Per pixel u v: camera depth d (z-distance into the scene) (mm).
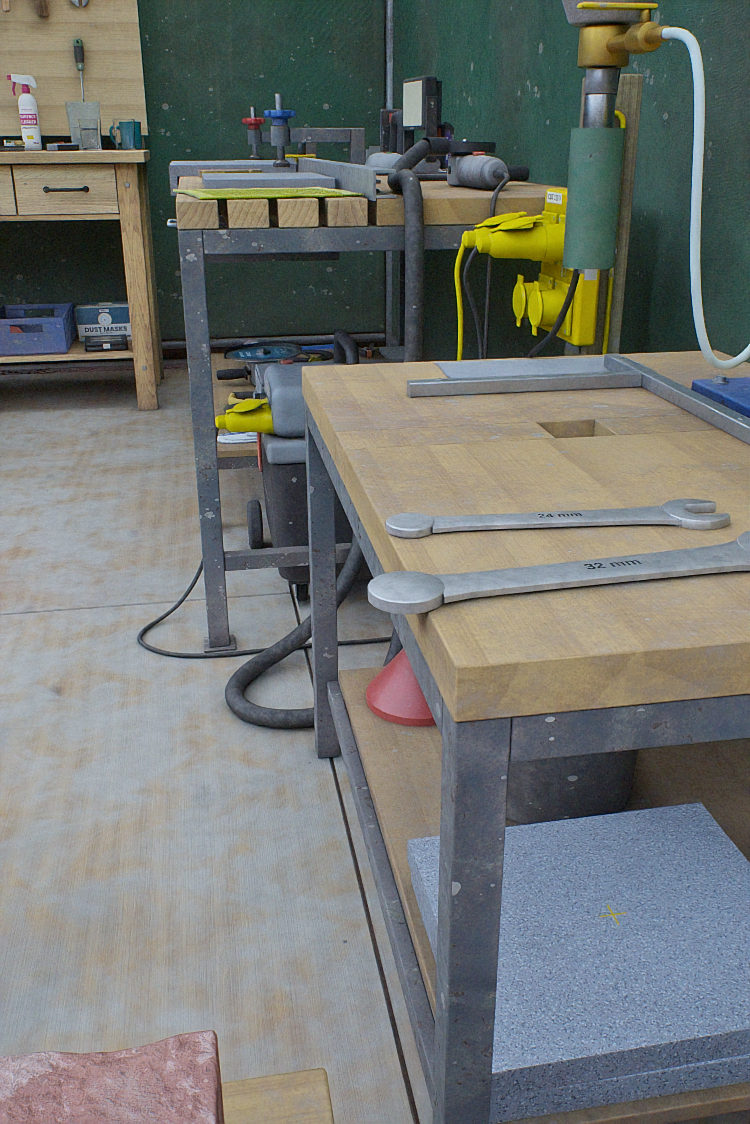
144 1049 426
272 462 1944
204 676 1856
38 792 1527
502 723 626
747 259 1526
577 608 675
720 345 1620
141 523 2601
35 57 3646
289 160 3016
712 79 1590
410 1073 1066
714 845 1069
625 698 632
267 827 1448
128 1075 413
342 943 1238
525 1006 872
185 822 1459
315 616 1510
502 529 813
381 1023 1125
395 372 1363
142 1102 401
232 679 1781
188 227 1656
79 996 1163
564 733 637
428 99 2487
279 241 1688
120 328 3839
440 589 680
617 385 1269
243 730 1686
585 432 1138
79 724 1705
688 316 1717
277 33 3867
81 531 2549
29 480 2934
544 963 917
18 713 1739
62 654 1938
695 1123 1009
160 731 1684
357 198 1691
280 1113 541
